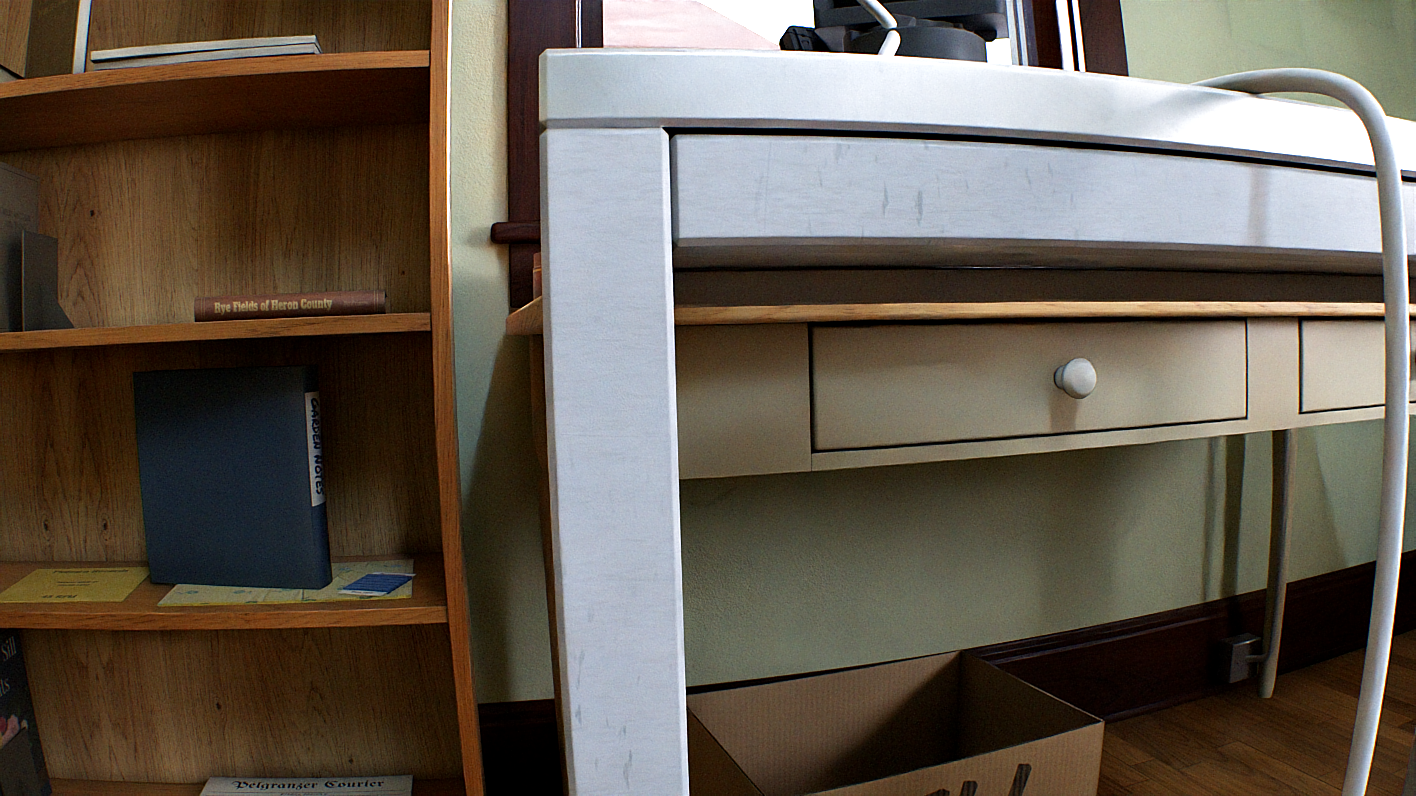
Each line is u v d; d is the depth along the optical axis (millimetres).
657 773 185
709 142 182
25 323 969
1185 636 1607
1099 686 1565
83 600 969
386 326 996
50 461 1162
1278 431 1547
